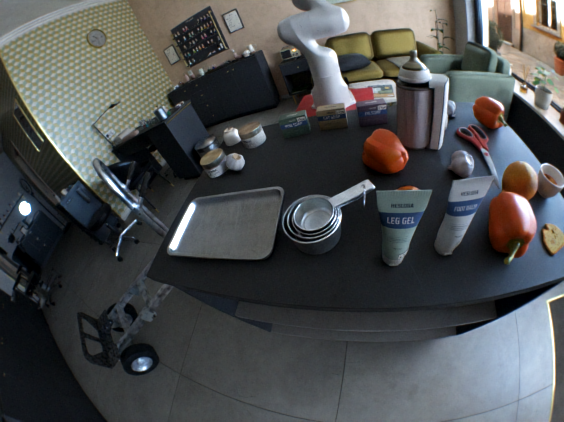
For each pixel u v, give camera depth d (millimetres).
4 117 1056
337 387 693
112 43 1827
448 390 494
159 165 2872
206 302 533
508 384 347
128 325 931
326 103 747
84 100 1657
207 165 522
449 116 422
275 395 734
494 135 334
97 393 798
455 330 598
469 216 183
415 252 260
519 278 164
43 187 2644
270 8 2024
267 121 2679
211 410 720
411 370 632
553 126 578
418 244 266
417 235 275
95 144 1891
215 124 3327
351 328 513
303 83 2807
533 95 802
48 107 1217
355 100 758
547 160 715
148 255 1676
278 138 591
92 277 1766
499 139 321
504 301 332
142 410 724
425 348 671
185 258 395
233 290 315
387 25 1907
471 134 350
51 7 669
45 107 1180
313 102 877
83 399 658
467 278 205
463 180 158
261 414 676
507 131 324
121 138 2040
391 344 746
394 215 200
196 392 803
